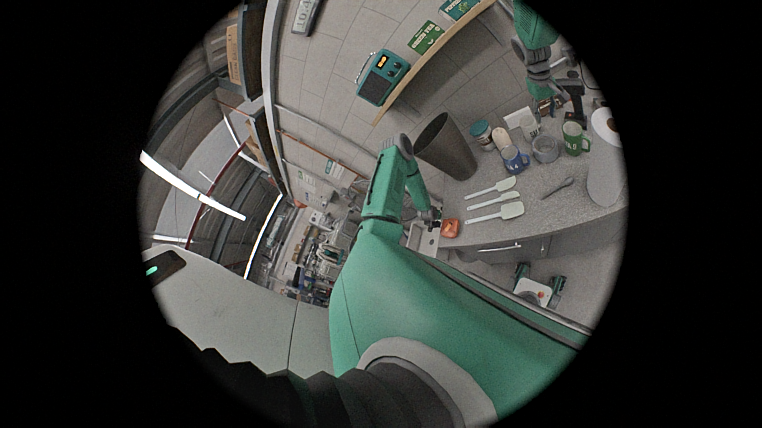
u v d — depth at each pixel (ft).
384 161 1.257
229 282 0.365
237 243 8.824
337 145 3.462
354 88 1.939
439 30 0.620
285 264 13.947
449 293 0.181
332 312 0.448
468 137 2.157
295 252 15.143
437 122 1.907
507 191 1.277
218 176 3.521
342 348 0.256
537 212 0.844
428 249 5.615
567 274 0.955
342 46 1.203
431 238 5.789
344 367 0.196
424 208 1.891
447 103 1.758
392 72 1.228
